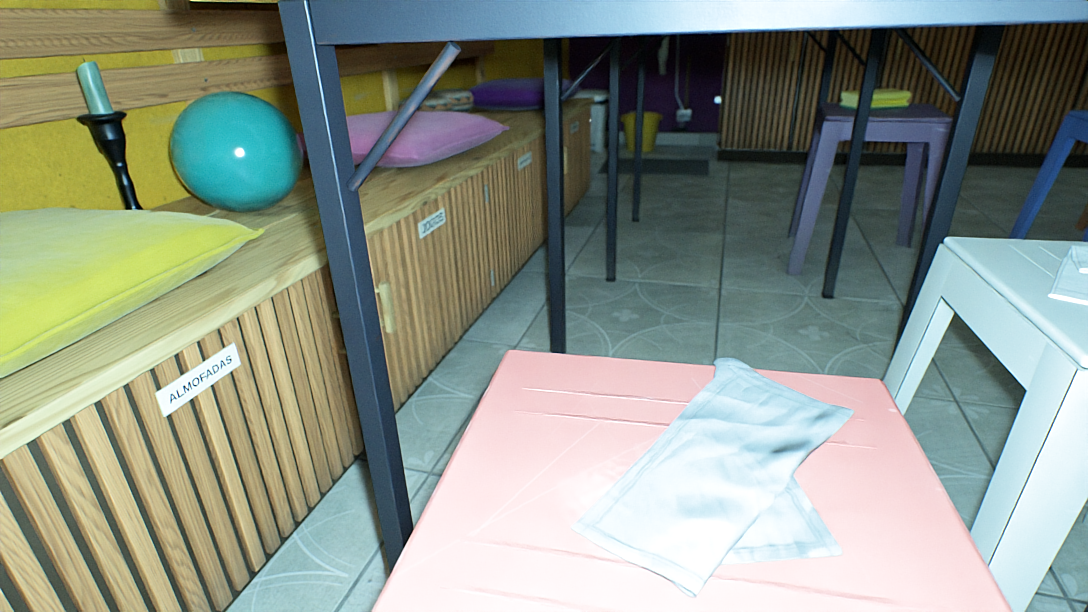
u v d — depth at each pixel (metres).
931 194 1.568
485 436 0.403
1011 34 2.611
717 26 0.336
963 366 1.283
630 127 3.424
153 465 0.613
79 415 0.535
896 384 0.803
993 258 0.657
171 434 0.630
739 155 3.139
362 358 0.533
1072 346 0.486
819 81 2.838
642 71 2.046
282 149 0.938
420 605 0.287
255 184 0.924
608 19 0.353
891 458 0.370
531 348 1.422
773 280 1.733
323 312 0.872
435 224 1.164
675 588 0.291
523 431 0.407
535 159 1.751
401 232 1.047
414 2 0.386
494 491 0.356
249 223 0.947
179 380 0.630
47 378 0.532
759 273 1.784
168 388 0.618
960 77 2.668
